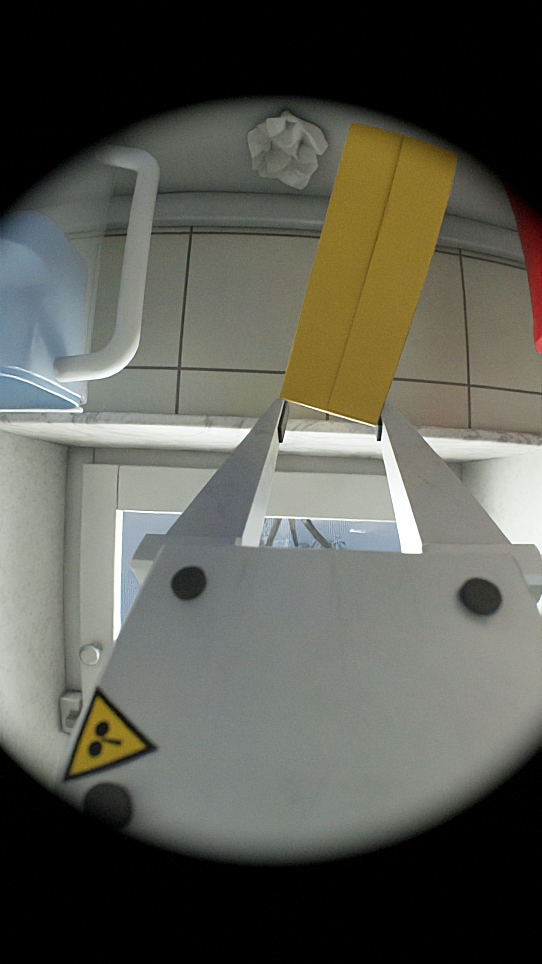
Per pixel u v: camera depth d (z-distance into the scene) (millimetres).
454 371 326
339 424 296
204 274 324
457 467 495
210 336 322
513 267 331
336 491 464
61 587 475
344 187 114
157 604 52
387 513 465
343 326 131
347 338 132
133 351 204
